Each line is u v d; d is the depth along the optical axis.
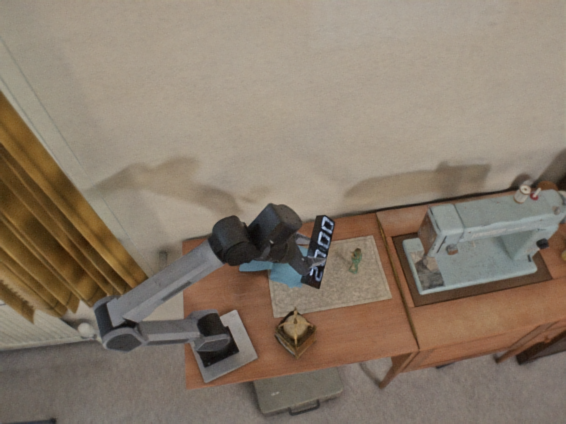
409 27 0.787
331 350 1.065
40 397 1.730
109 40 0.716
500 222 0.960
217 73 0.815
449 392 1.680
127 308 0.705
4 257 0.901
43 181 0.725
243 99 0.880
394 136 1.049
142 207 1.134
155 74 0.793
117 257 1.001
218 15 0.713
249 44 0.771
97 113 0.846
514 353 1.579
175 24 0.713
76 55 0.728
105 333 0.699
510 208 0.976
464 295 1.129
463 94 0.958
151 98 0.839
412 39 0.812
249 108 0.903
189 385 1.029
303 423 1.644
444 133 1.067
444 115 1.010
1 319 1.460
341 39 0.791
